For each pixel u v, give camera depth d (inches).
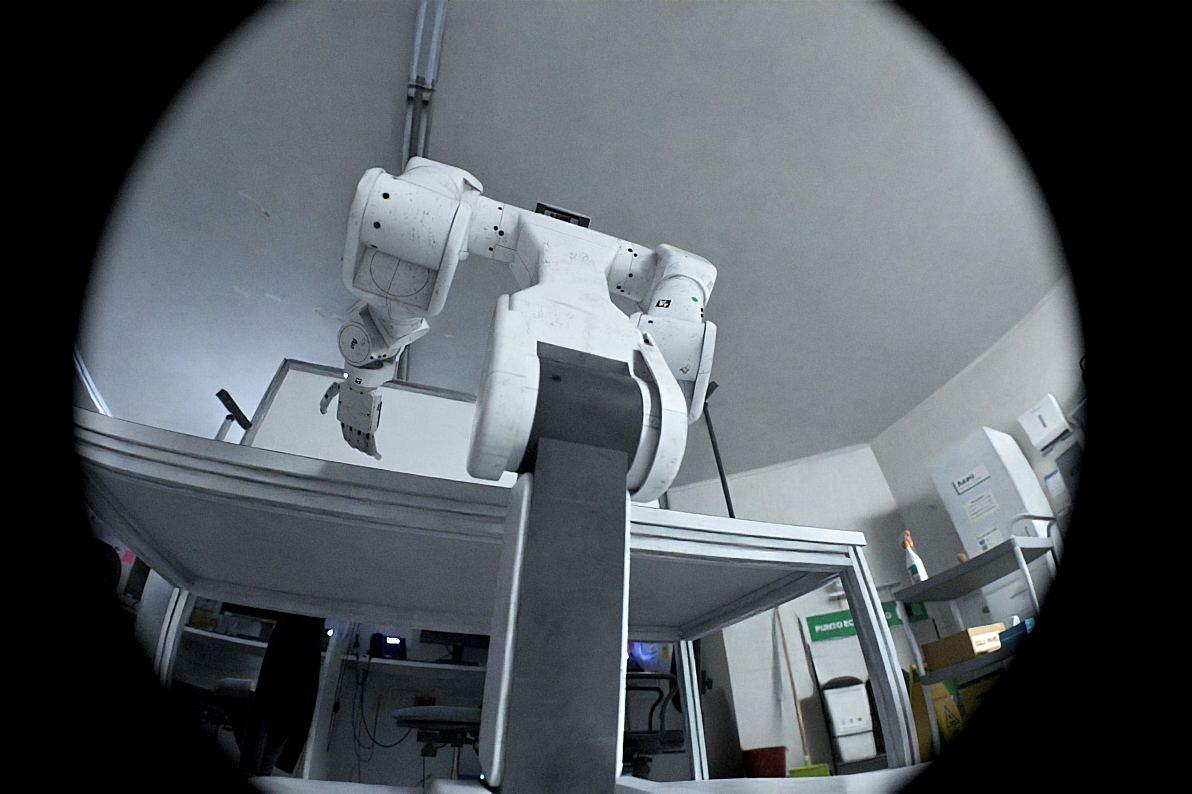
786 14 58.87
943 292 100.11
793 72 65.59
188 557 38.56
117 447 22.31
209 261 90.00
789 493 154.83
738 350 115.55
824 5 57.11
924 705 67.07
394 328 26.28
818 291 100.68
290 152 73.65
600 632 14.96
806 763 96.91
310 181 78.25
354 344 29.19
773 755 102.70
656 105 70.44
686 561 32.30
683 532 32.00
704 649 116.27
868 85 66.10
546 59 64.82
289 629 57.34
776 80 66.73
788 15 58.95
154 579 62.54
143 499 28.84
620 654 14.88
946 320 107.17
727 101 69.69
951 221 85.17
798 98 68.76
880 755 92.60
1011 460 94.99
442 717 52.16
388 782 77.19
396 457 63.20
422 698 87.96
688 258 29.94
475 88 67.81
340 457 60.38
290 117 68.89
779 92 68.19
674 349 23.53
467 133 73.41
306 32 58.72
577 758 13.09
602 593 15.52
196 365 115.54
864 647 32.10
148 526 33.00
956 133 70.53
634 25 61.16
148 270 90.04
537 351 20.62
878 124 71.12
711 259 94.10
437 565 37.63
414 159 24.53
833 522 142.58
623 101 69.96
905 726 27.11
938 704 62.63
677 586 43.42
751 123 72.39
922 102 67.10
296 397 63.61
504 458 16.75
